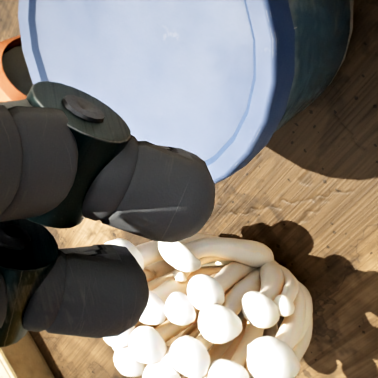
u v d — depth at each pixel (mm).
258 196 337
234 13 213
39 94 87
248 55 216
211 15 218
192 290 286
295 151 314
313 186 316
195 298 286
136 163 92
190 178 96
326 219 319
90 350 471
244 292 301
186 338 290
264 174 329
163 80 239
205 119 235
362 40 275
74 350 482
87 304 95
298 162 316
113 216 94
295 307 301
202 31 222
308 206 322
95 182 90
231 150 231
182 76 234
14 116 78
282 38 209
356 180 302
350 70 284
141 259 304
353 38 277
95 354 469
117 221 94
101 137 86
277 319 284
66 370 499
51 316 93
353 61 281
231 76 222
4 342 94
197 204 96
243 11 210
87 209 92
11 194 77
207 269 327
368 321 327
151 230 96
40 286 92
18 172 76
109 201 91
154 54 237
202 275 288
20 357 495
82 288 94
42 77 272
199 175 97
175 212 95
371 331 328
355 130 293
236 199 345
